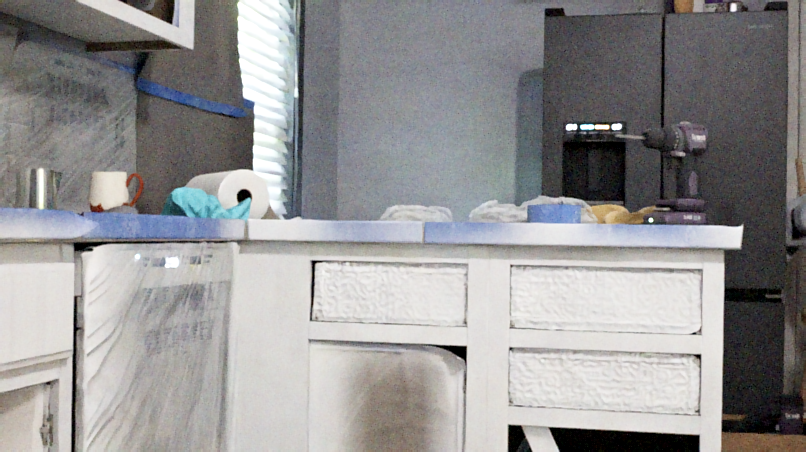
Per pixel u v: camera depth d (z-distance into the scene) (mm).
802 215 3813
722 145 3820
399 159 5041
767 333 3778
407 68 5036
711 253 2021
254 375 2231
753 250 3792
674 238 2007
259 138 4152
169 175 3251
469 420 2125
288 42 4439
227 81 3602
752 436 3204
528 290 2112
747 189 3799
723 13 3824
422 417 2174
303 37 4506
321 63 4826
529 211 2134
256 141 4097
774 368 3771
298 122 4458
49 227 1466
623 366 2067
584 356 2083
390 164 5051
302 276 2209
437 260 2143
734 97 3812
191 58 3372
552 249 2091
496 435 2112
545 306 2104
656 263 2044
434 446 2167
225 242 2200
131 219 1703
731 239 1983
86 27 2559
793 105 4618
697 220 2155
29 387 1516
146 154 3106
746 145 3801
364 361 2197
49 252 1526
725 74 3820
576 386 2088
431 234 2114
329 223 2164
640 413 2049
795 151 4615
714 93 3828
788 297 4616
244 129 3827
